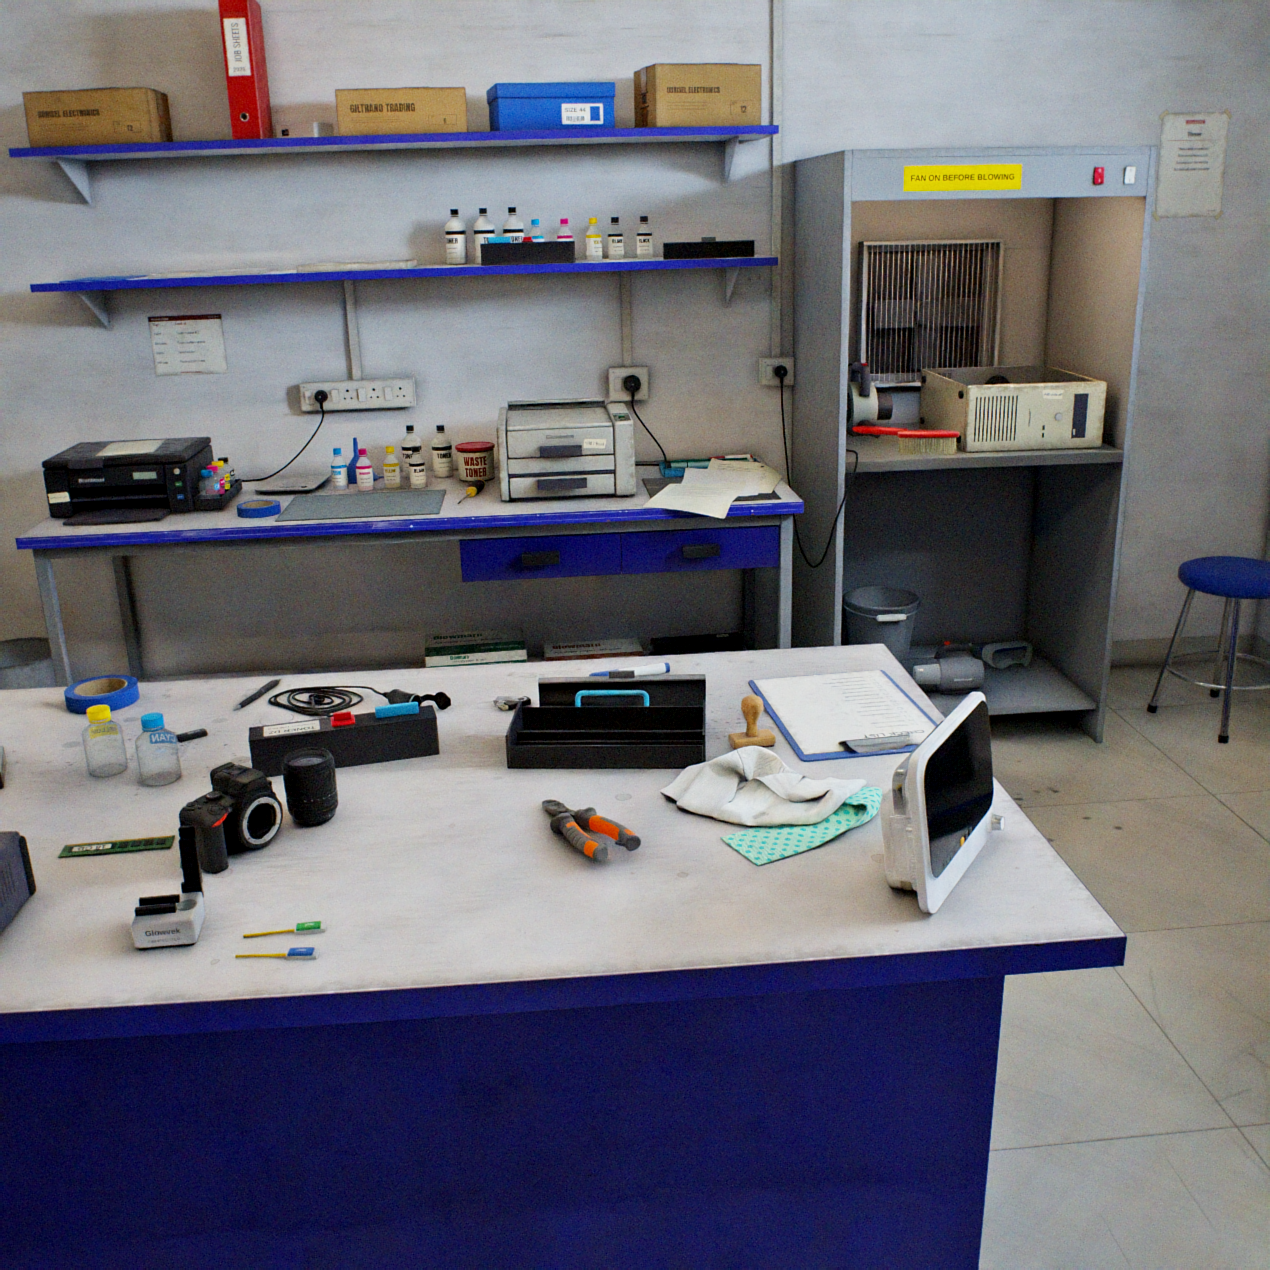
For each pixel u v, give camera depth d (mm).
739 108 3333
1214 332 3855
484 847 1505
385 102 3253
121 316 3578
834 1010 1387
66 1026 1213
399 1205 1423
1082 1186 1964
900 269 3712
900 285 3727
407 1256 1447
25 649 3770
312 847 1515
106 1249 1410
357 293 3613
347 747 1728
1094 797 3267
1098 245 3403
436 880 1432
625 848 1493
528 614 3960
